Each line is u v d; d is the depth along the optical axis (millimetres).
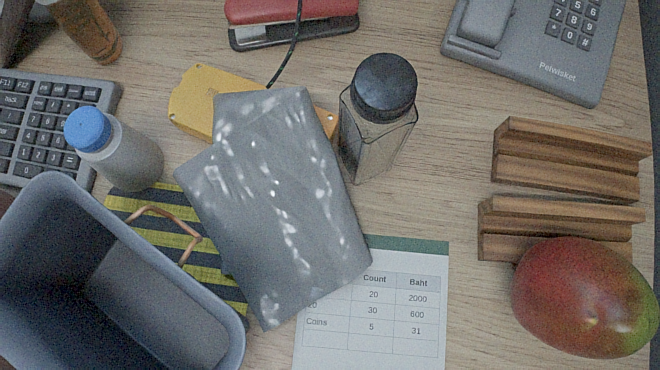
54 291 362
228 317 278
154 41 471
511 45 449
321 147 390
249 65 467
